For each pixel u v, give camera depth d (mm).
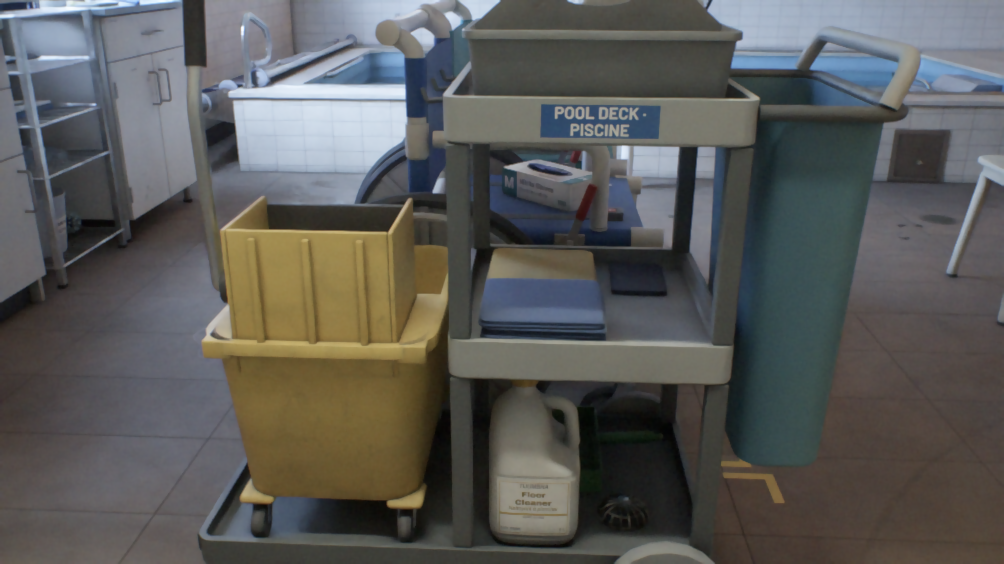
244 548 1442
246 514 1548
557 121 1170
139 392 2268
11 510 1781
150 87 3519
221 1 5397
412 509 1564
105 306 2828
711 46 1158
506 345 1289
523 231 1874
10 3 2964
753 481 1891
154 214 3846
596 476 1605
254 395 1367
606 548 1463
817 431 1377
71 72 3213
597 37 1154
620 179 2301
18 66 2719
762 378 1340
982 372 2398
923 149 4397
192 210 3910
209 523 1483
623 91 1190
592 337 1304
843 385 2321
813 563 1635
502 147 1813
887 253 3373
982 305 2866
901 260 3294
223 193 4195
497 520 1448
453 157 1199
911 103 4311
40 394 2256
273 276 1290
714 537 1707
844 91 1389
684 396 2259
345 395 1358
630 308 1505
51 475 1903
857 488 1868
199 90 1217
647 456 1734
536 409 1414
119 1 3281
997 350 2534
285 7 6710
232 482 1599
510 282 1460
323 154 4573
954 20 6623
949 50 6700
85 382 2321
